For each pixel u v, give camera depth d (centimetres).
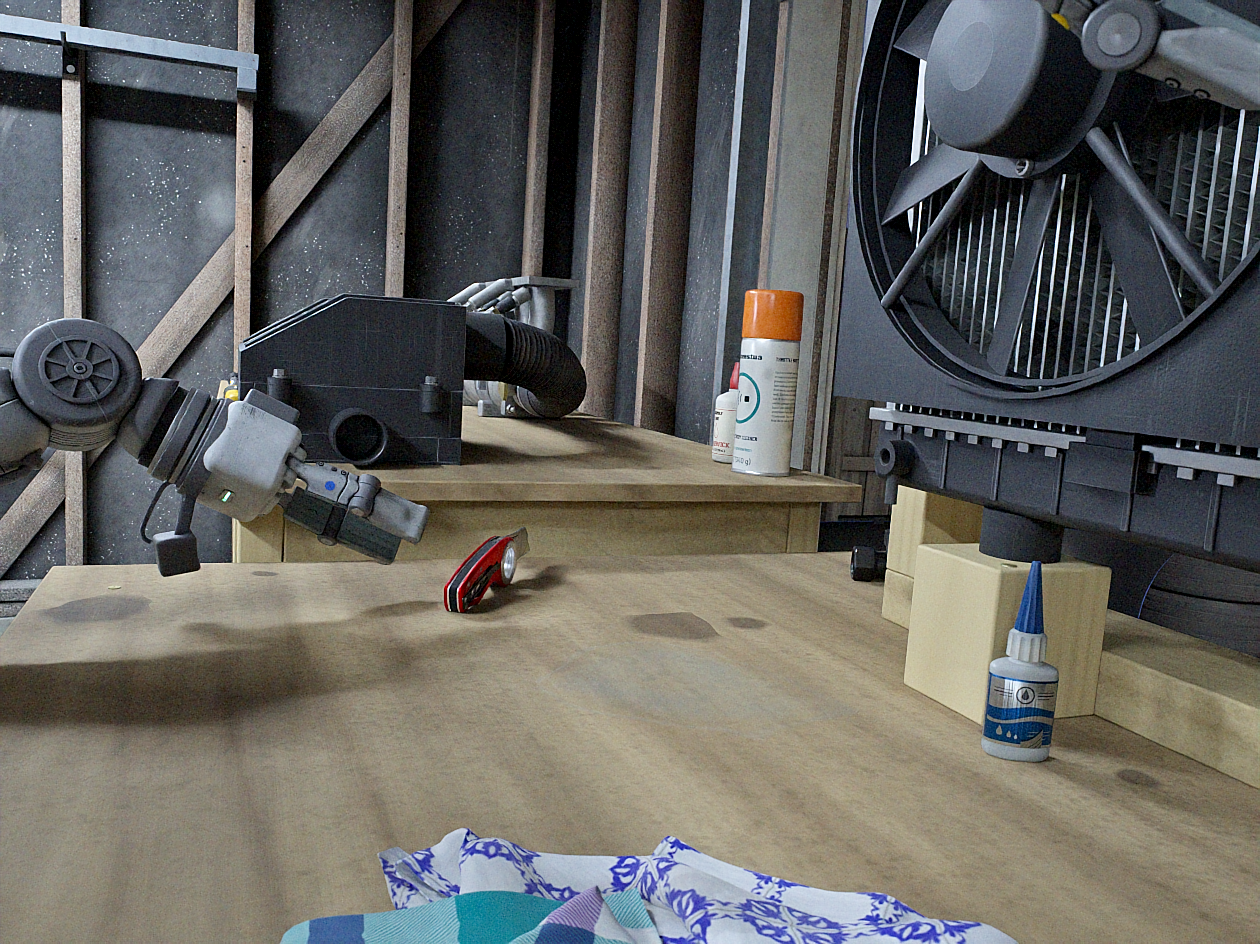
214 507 67.4
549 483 94.0
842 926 30.5
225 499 65.9
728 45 211.9
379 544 72.4
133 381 61.2
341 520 72.1
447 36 288.8
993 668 49.5
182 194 269.8
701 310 222.6
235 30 268.6
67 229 253.4
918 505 71.6
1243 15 40.3
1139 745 52.7
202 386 278.2
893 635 70.9
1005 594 53.1
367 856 36.6
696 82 225.2
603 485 96.0
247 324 272.0
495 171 299.1
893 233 61.6
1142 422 42.6
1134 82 44.7
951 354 55.2
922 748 50.3
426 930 30.2
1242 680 52.4
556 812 40.9
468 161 295.9
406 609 69.5
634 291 260.3
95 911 32.1
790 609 76.4
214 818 38.6
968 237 60.8
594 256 264.5
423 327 98.5
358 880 34.9
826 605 78.3
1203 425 40.0
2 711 47.5
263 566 79.2
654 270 227.9
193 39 265.3
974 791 45.6
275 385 92.1
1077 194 52.2
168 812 38.9
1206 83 21.1
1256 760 47.8
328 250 285.2
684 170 227.1
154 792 40.4
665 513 102.2
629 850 38.2
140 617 63.7
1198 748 50.7
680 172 226.8
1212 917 36.1
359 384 97.1
